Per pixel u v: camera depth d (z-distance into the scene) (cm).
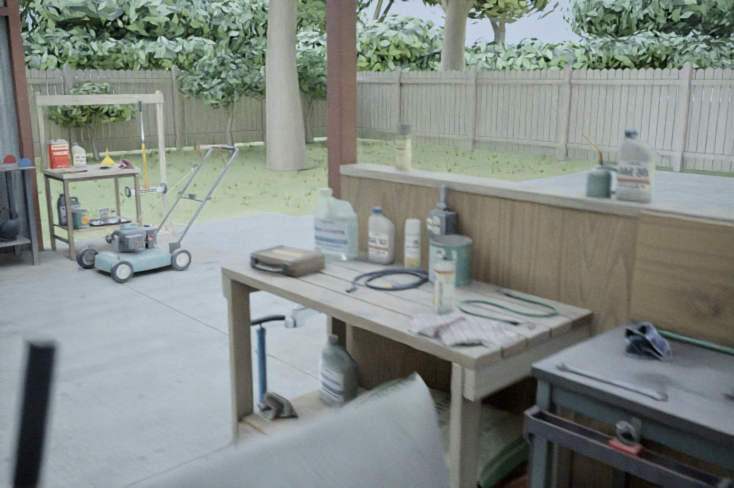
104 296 540.4
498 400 276.2
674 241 210.8
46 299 532.9
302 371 403.7
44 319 488.7
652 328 197.2
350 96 321.8
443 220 274.3
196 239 732.0
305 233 760.9
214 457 64.4
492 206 264.1
